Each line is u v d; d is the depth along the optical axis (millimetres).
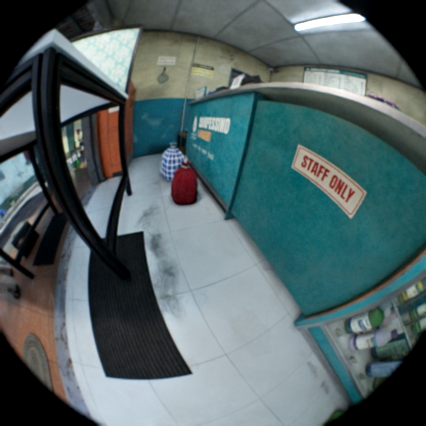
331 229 269
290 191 423
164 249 669
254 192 623
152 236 721
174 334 312
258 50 653
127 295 396
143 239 683
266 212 569
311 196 338
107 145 930
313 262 337
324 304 235
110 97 245
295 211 416
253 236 687
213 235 806
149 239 699
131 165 1536
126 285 434
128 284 444
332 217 264
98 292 329
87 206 770
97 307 261
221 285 555
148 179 1245
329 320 166
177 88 1257
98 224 670
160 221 827
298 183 380
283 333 308
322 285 275
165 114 1545
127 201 926
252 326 372
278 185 474
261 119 440
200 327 364
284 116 329
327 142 219
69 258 361
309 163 314
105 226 678
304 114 248
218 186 919
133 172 1357
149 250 642
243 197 715
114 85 202
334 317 152
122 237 652
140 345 207
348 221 204
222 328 368
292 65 725
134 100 1092
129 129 1219
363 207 147
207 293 513
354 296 119
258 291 534
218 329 363
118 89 262
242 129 550
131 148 1526
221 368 179
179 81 1161
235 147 645
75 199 171
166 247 683
